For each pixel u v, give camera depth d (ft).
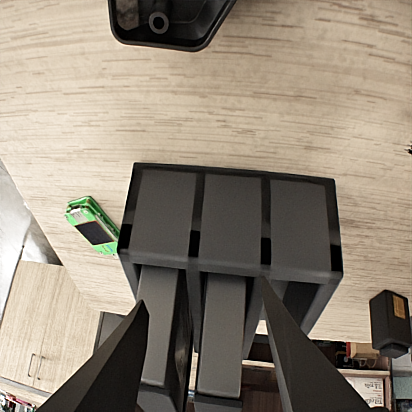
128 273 0.782
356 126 0.596
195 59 0.583
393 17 0.424
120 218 1.011
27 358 7.764
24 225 8.279
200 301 0.820
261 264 0.657
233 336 0.657
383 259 0.887
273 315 0.415
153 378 0.648
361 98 0.549
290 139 0.666
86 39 0.591
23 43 0.615
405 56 0.461
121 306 1.540
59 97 0.707
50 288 8.457
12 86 0.702
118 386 0.476
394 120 0.557
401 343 0.938
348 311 1.166
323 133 0.632
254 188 0.731
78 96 0.697
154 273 0.741
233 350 0.646
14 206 7.695
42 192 0.990
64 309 8.157
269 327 0.419
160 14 0.480
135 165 0.809
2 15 0.571
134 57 0.604
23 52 0.631
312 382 0.302
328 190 0.699
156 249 0.707
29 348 7.864
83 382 0.429
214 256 0.680
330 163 0.684
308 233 0.666
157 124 0.717
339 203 0.766
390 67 0.486
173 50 0.578
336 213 0.674
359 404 0.258
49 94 0.705
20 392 7.386
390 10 0.418
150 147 0.772
